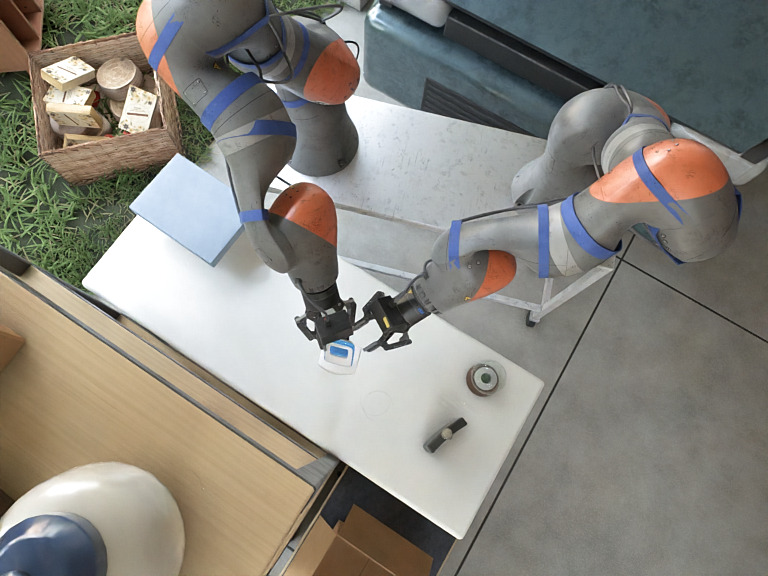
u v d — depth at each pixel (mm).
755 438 2124
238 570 589
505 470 2069
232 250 1518
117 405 636
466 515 1333
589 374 2182
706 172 807
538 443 2100
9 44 2243
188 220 1423
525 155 1625
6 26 2340
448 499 1343
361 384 1419
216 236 1412
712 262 2333
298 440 1522
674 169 817
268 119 901
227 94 884
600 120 1165
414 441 1381
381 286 1498
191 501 607
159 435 627
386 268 2079
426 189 1585
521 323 2236
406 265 2298
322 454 1513
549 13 1674
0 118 2397
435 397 1414
